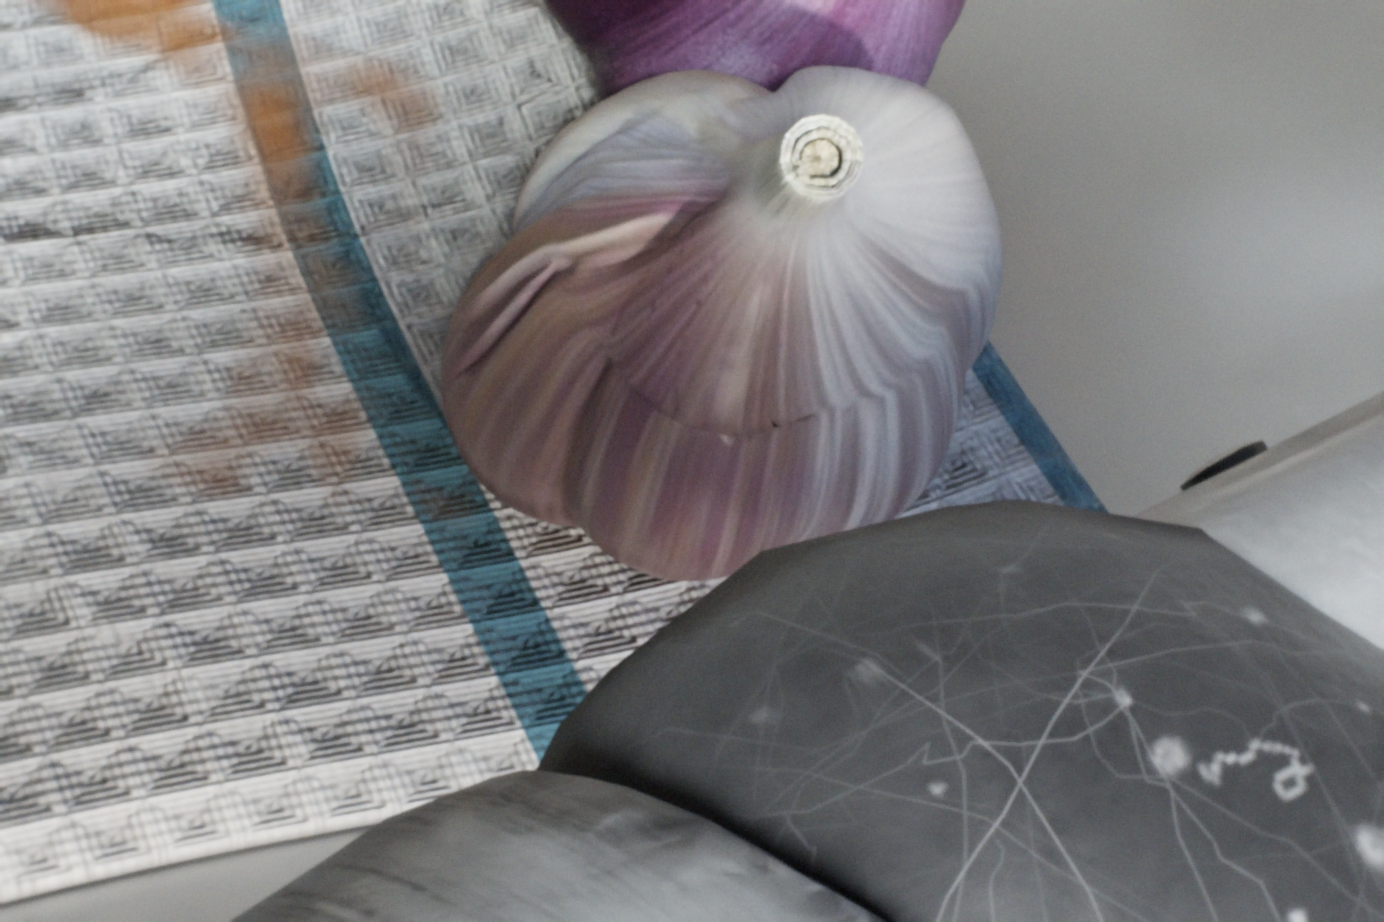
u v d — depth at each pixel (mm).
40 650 307
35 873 291
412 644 310
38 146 355
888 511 310
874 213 296
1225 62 377
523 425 302
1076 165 364
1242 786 61
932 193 301
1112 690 61
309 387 332
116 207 349
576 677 308
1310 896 61
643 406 294
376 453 326
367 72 365
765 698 63
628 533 302
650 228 297
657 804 60
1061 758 60
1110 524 67
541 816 60
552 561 318
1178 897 60
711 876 58
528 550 319
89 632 309
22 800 296
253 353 335
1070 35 379
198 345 336
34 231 346
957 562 64
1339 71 377
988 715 61
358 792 298
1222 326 349
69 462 324
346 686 306
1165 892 60
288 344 336
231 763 300
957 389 309
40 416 328
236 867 295
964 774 60
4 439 325
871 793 60
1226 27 382
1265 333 348
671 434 294
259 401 331
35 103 359
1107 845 60
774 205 283
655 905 57
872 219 296
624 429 296
